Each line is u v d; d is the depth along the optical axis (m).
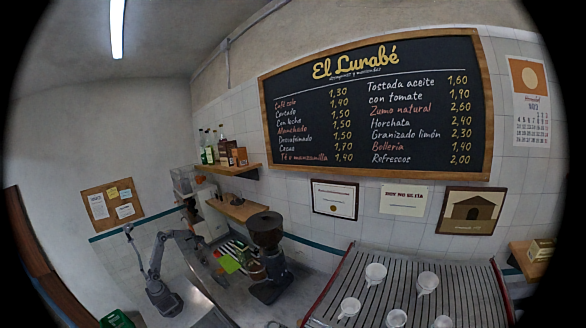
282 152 0.850
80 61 0.400
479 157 0.286
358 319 0.294
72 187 0.599
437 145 0.392
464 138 0.319
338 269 0.517
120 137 1.034
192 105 1.628
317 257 0.886
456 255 0.361
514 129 0.169
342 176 0.684
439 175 0.395
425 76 0.365
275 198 1.002
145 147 1.260
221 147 1.001
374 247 0.634
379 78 0.474
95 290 0.518
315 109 0.673
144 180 1.251
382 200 0.576
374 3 0.392
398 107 0.458
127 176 1.102
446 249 0.398
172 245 1.430
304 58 0.630
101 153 0.874
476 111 0.269
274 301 0.741
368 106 0.529
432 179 0.415
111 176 0.961
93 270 0.596
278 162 0.884
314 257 0.902
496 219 0.233
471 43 0.204
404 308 0.269
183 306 0.701
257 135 0.980
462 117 0.311
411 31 0.333
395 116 0.473
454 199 0.369
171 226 1.455
